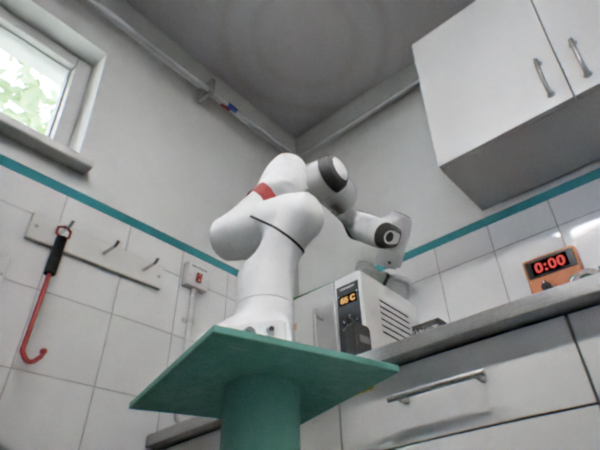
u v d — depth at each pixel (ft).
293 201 3.549
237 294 3.350
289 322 3.203
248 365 2.793
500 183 5.674
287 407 2.874
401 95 7.747
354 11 7.399
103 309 4.967
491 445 3.017
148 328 5.251
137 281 5.347
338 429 3.690
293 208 3.522
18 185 4.855
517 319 3.129
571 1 5.288
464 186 5.680
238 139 7.852
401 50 7.933
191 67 7.687
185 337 5.492
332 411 3.785
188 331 5.527
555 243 5.358
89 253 5.041
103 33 6.571
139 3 7.190
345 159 8.093
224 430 2.838
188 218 6.337
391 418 3.468
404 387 3.502
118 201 5.645
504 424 3.021
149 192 6.032
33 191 4.937
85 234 5.094
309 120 8.914
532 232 5.561
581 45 4.982
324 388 3.128
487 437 3.047
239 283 3.373
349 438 3.604
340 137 8.418
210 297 6.049
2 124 4.886
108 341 4.878
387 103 7.656
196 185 6.695
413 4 7.374
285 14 7.380
